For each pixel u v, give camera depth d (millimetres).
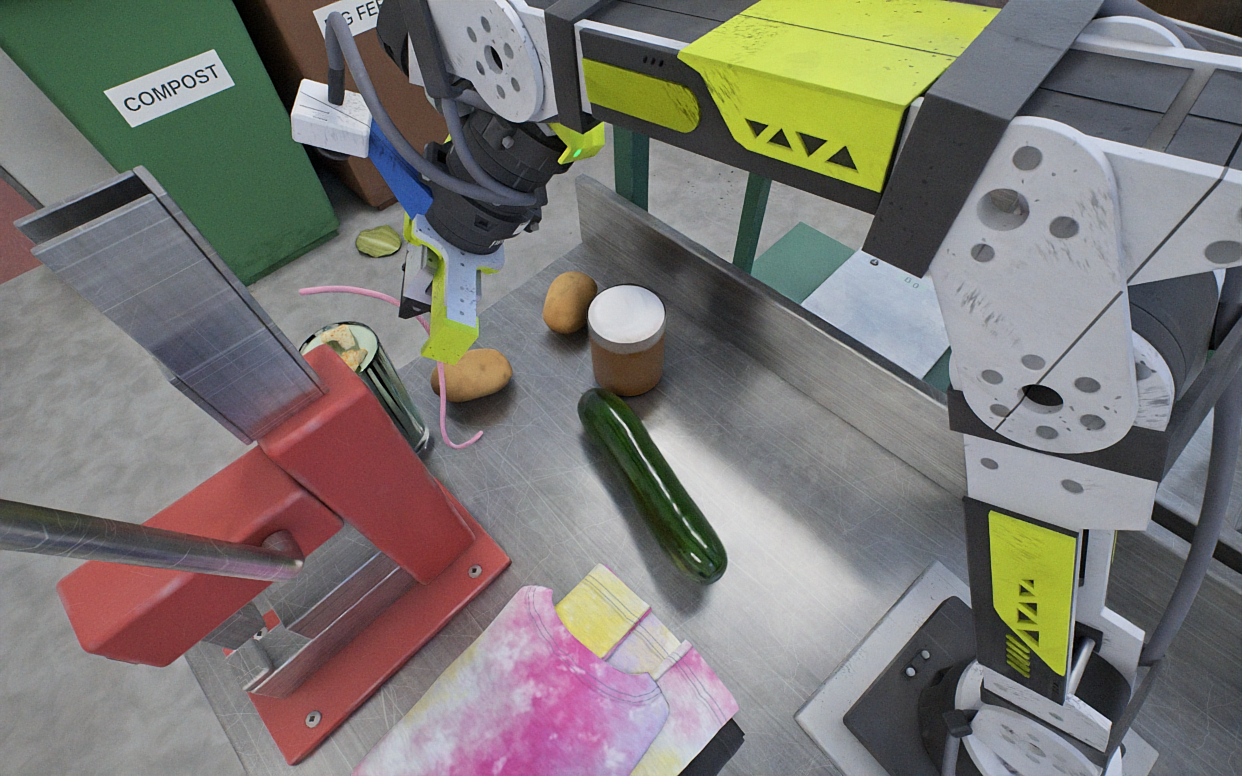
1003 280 157
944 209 153
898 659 447
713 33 186
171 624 307
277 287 1838
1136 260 136
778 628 489
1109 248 134
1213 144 125
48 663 1226
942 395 499
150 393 1616
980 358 178
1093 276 141
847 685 451
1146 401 156
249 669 414
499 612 501
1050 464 191
